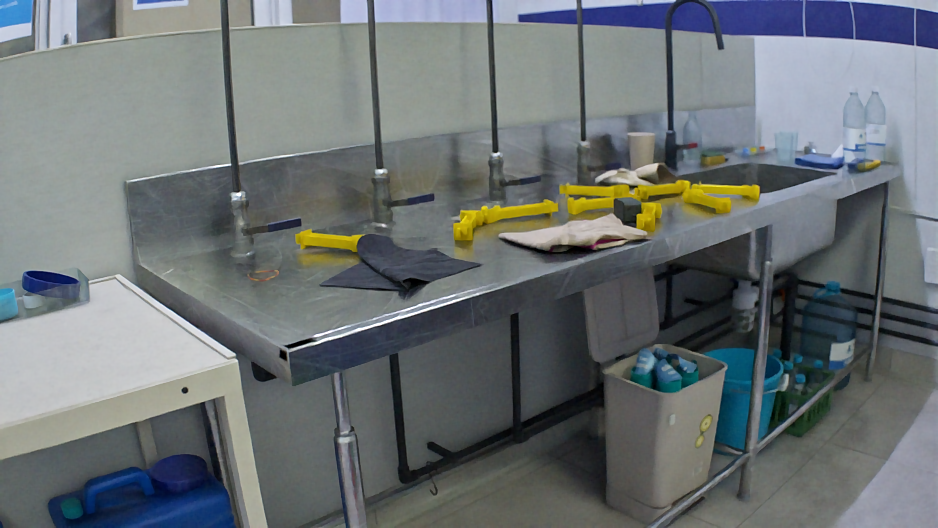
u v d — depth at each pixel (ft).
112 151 4.117
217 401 4.861
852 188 6.344
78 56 3.847
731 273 6.195
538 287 3.637
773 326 9.056
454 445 6.407
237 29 4.502
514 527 5.983
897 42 7.216
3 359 2.890
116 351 2.996
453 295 3.374
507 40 6.035
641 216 4.588
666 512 5.197
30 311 3.599
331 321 3.161
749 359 7.267
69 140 3.917
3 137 3.617
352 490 3.195
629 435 5.816
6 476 3.860
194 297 3.517
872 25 7.422
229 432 2.931
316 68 4.945
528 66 6.240
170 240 4.380
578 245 4.124
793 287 7.834
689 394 5.546
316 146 5.056
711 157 7.521
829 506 5.751
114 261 4.241
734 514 5.869
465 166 5.845
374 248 4.241
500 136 6.036
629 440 5.828
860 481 6.041
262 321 3.129
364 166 5.234
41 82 3.719
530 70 6.263
